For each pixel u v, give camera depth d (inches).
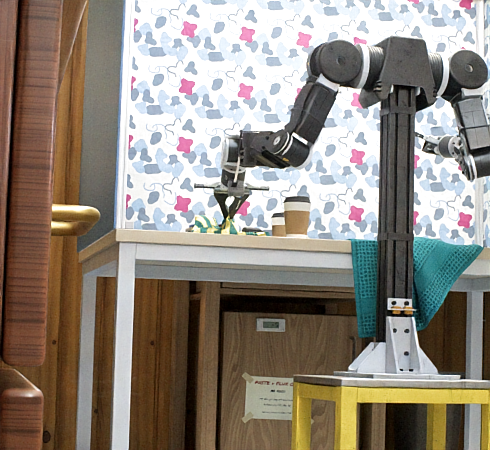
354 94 147.20
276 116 144.64
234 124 143.34
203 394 147.68
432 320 182.68
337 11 147.65
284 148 105.73
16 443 20.06
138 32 141.60
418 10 150.19
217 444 150.26
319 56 106.43
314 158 145.29
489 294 184.90
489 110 148.72
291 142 106.02
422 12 150.29
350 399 99.12
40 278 20.39
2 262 20.09
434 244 115.03
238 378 149.65
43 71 20.71
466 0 151.87
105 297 173.17
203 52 143.23
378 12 148.90
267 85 144.72
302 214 115.88
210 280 139.18
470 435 144.90
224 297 161.05
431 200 148.34
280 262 112.10
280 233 129.33
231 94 143.58
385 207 108.32
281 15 145.91
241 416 149.30
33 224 20.45
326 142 145.82
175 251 109.89
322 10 147.20
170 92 141.87
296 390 109.87
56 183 173.06
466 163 108.54
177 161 141.34
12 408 20.10
